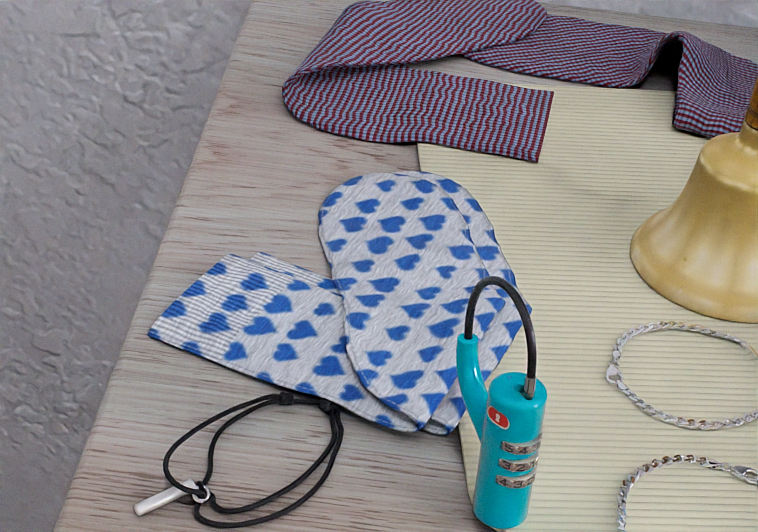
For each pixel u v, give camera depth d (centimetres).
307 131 73.1
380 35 79.5
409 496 53.6
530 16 83.7
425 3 84.5
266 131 72.8
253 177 69.4
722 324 62.7
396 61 77.8
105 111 95.7
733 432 57.3
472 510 53.3
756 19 87.9
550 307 62.7
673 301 63.5
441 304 61.0
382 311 60.6
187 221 66.2
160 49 92.8
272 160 70.7
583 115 75.8
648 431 57.0
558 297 63.3
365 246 65.0
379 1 83.9
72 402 109.9
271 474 54.0
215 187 68.5
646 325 61.9
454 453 55.6
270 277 62.6
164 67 93.5
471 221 66.9
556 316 62.3
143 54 93.1
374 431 56.2
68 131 96.8
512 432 49.6
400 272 63.4
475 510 52.3
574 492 54.0
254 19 82.0
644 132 74.9
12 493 115.8
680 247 63.8
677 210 64.5
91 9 91.7
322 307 61.3
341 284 62.5
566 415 57.3
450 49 79.9
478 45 80.5
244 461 54.4
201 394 57.1
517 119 74.3
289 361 58.4
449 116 74.0
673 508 53.7
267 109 74.4
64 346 107.0
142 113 95.5
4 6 92.1
